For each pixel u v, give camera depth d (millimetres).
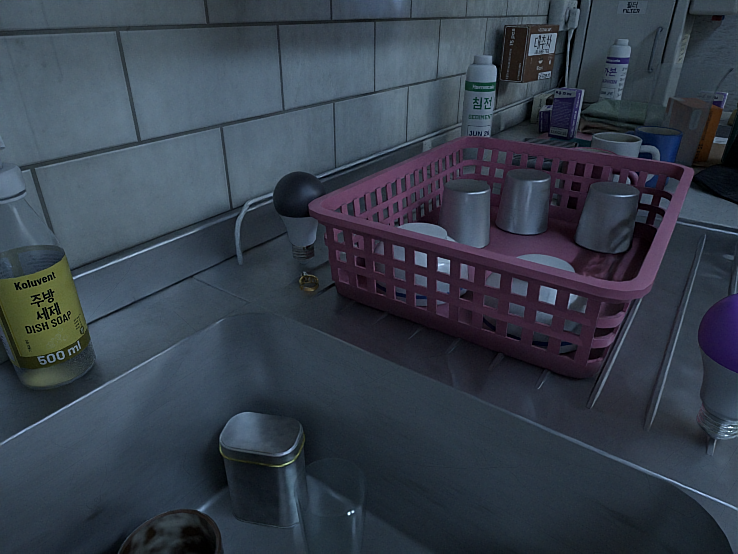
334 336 469
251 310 509
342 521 519
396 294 511
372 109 787
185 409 484
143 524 412
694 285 555
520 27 1032
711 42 1468
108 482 432
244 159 604
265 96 604
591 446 351
